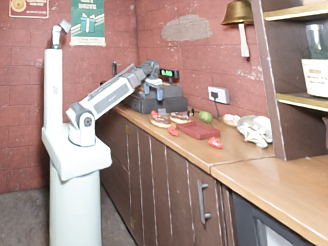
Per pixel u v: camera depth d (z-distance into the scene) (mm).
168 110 1115
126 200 1116
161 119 945
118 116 1236
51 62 986
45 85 989
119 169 1207
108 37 1819
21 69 1610
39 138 1561
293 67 689
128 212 1091
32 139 1549
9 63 1597
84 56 1742
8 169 1482
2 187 1456
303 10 592
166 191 804
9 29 1638
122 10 1893
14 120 1542
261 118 730
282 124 641
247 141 761
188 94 1268
